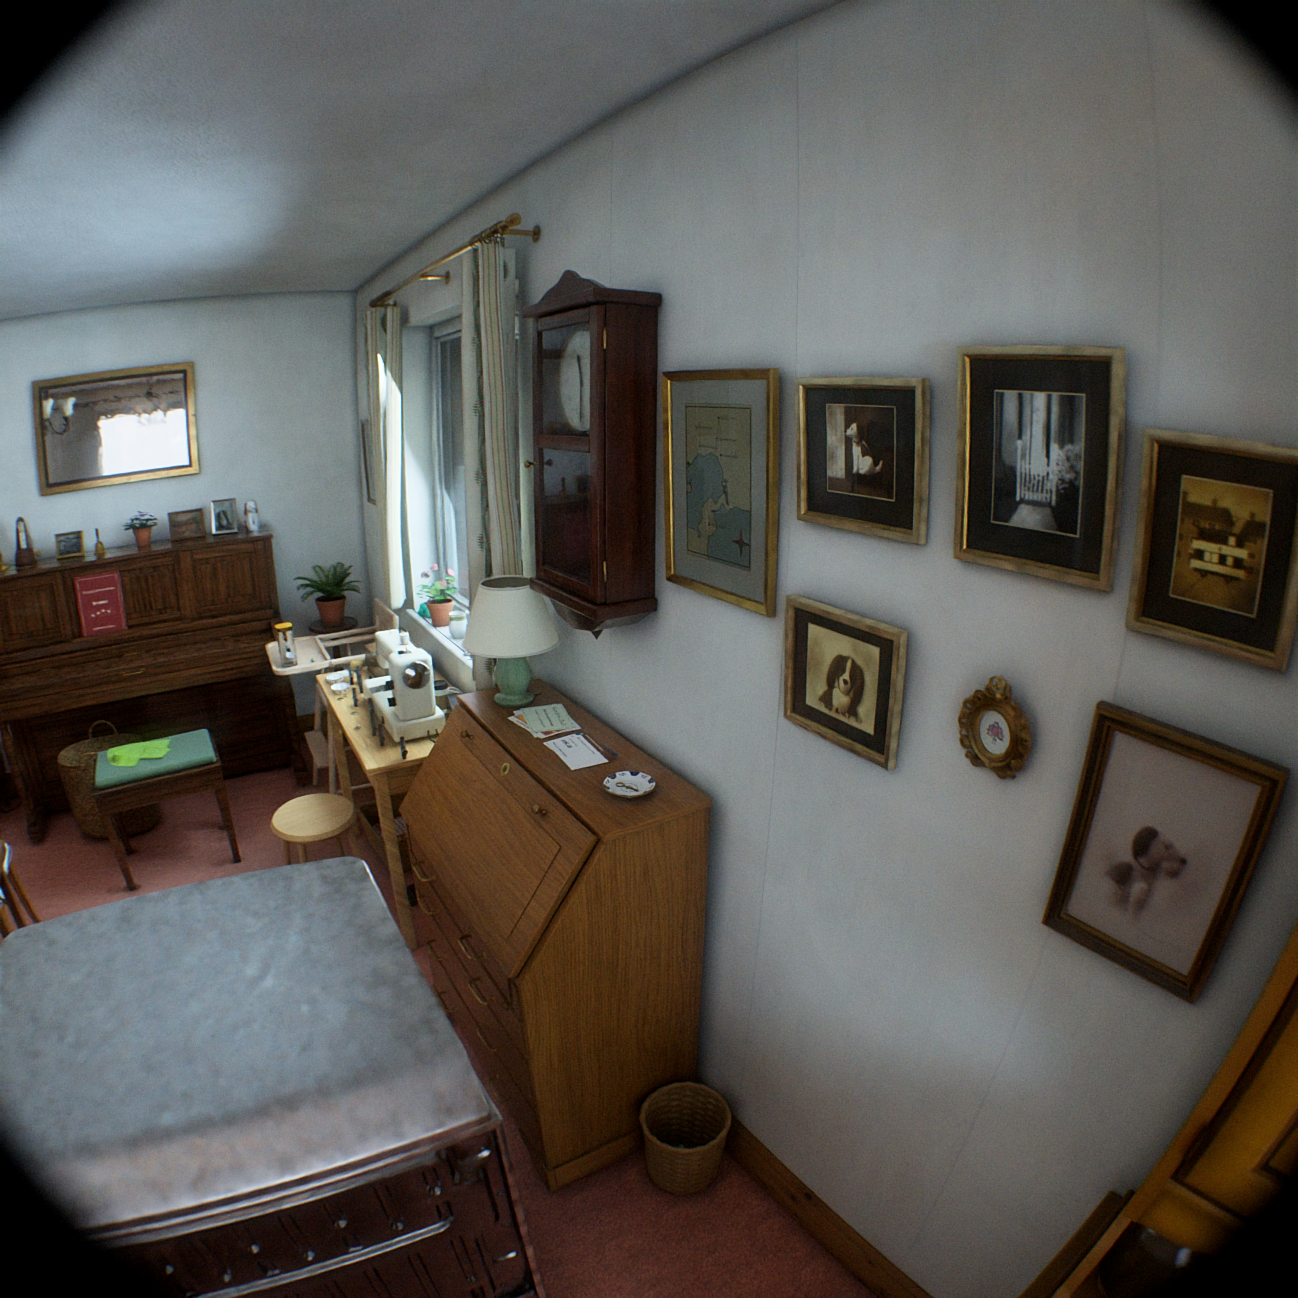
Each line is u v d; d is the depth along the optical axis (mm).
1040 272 731
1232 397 583
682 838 1414
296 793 3327
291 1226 724
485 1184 889
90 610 2776
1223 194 530
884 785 1080
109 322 2769
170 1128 665
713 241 1186
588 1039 1424
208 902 1105
